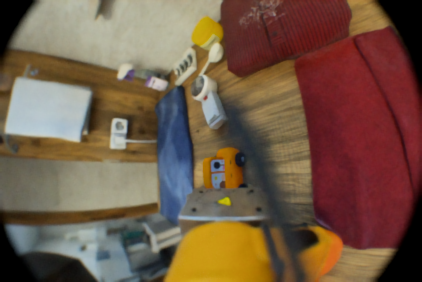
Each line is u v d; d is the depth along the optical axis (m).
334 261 0.112
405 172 0.084
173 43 0.477
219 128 0.343
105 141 0.521
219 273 0.057
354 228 0.119
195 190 0.201
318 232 0.083
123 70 0.475
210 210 0.146
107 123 0.536
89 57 0.466
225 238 0.082
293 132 0.210
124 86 0.604
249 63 0.233
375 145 0.118
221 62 0.356
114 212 1.053
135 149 0.605
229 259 0.065
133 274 1.722
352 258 0.113
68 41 0.355
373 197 0.111
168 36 0.441
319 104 0.177
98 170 1.044
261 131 0.256
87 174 0.977
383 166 0.108
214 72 0.375
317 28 0.141
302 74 0.197
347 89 0.146
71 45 0.377
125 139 0.530
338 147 0.155
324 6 0.125
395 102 0.094
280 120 0.229
